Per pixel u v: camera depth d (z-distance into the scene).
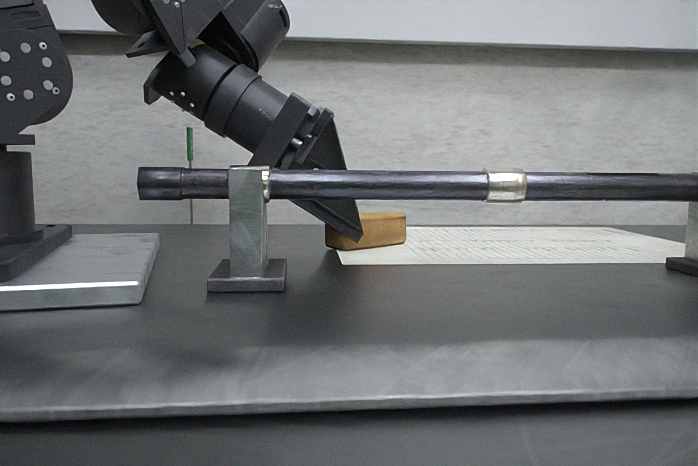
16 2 0.338
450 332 0.254
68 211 0.712
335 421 0.166
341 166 0.460
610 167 0.767
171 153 0.714
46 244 0.369
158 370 0.183
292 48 0.712
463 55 0.732
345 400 0.169
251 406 0.166
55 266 0.331
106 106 0.701
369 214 0.503
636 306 0.305
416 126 0.738
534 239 0.565
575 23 0.709
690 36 0.724
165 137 0.711
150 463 0.142
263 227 0.343
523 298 0.320
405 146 0.739
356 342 0.239
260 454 0.147
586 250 0.497
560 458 0.147
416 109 0.735
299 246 0.503
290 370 0.184
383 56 0.723
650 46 0.721
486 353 0.203
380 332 0.253
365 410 0.174
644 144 0.768
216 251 0.470
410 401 0.171
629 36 0.717
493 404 0.179
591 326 0.266
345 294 0.324
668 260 0.416
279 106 0.459
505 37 0.704
